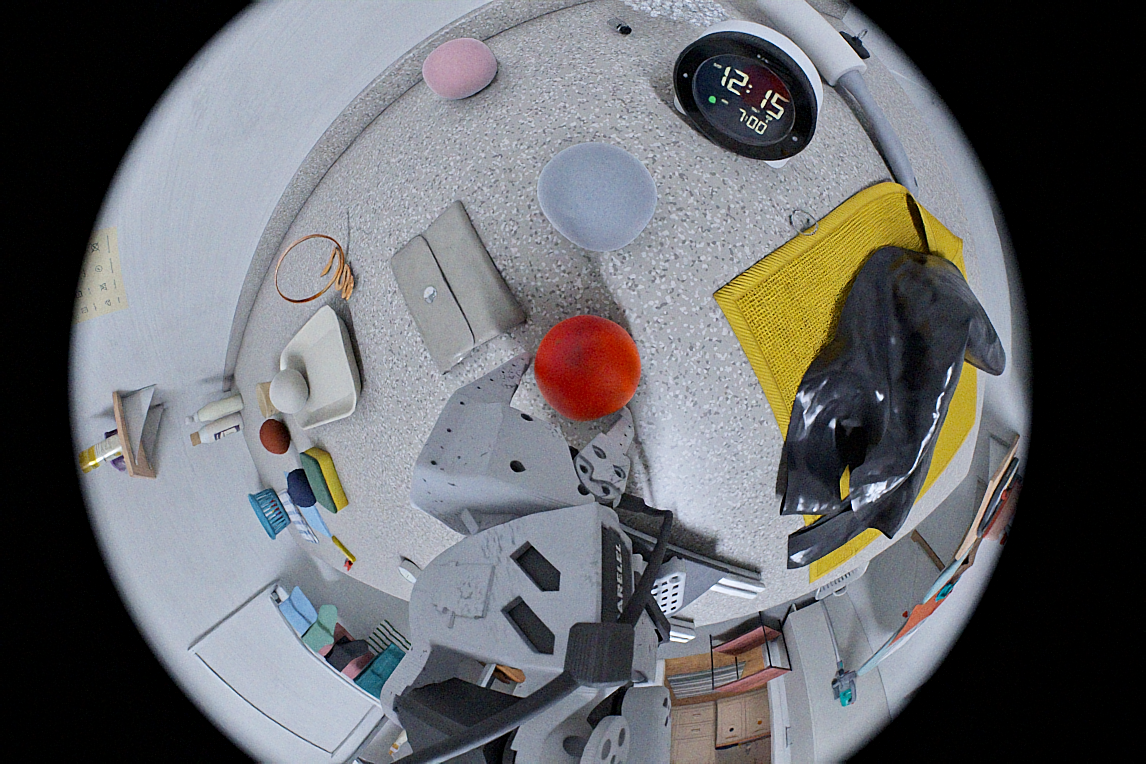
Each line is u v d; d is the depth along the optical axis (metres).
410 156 0.174
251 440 0.542
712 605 0.191
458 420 0.083
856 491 0.102
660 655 1.441
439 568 0.061
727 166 0.117
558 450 0.083
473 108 0.149
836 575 0.140
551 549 0.053
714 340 0.149
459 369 0.204
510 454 0.074
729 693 1.455
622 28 0.088
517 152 0.153
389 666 0.534
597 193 0.097
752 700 1.194
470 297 0.180
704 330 0.150
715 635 1.245
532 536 0.058
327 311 0.218
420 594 0.057
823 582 0.147
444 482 0.067
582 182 0.096
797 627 0.808
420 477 0.067
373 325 0.223
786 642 0.844
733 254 0.133
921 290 0.055
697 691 1.533
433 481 0.068
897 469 0.077
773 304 0.131
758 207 0.119
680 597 0.150
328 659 0.365
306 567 0.649
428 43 0.103
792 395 0.137
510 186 0.161
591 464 0.086
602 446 0.096
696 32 0.075
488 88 0.141
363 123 0.169
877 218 0.078
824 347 0.123
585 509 0.058
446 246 0.176
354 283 0.221
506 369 0.127
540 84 0.131
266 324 0.319
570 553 0.050
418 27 0.082
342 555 0.429
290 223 0.242
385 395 0.237
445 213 0.169
